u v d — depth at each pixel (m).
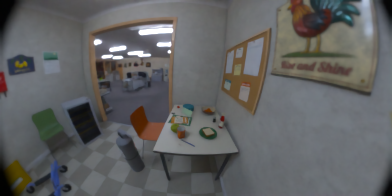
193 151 0.643
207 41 1.237
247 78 0.673
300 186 0.151
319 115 0.166
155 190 0.705
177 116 1.139
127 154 0.726
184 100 1.557
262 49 0.474
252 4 0.481
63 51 0.573
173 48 1.231
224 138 0.818
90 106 0.979
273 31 0.361
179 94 1.513
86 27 0.816
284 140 0.305
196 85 1.478
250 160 0.519
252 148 0.532
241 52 0.754
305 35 0.179
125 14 0.921
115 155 0.969
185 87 1.478
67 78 0.776
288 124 0.300
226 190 0.723
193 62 1.344
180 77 1.414
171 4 0.969
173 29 1.122
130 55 6.239
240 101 0.773
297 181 0.173
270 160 0.354
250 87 0.631
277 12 0.282
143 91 4.596
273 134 0.381
